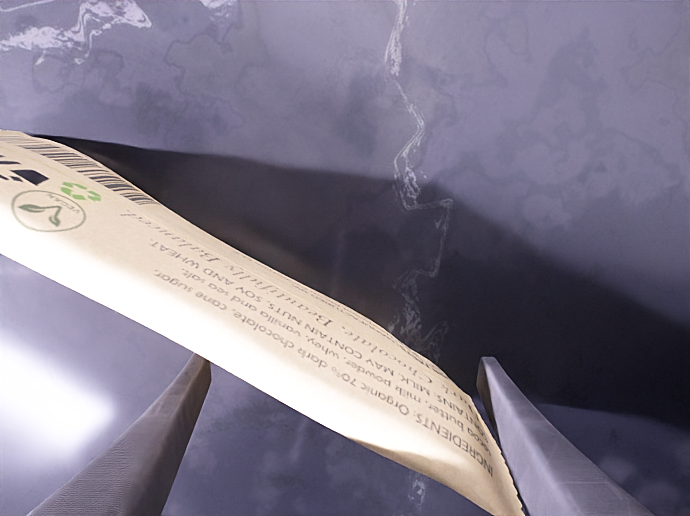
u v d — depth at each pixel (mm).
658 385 163
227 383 158
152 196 152
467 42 150
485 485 100
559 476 83
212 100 150
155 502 86
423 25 150
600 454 164
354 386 101
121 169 151
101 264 96
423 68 151
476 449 105
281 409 160
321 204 154
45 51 147
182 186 152
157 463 87
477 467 101
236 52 149
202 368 115
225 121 150
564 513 77
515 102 153
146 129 150
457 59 151
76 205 105
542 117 153
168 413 96
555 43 151
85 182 117
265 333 99
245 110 150
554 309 159
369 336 120
